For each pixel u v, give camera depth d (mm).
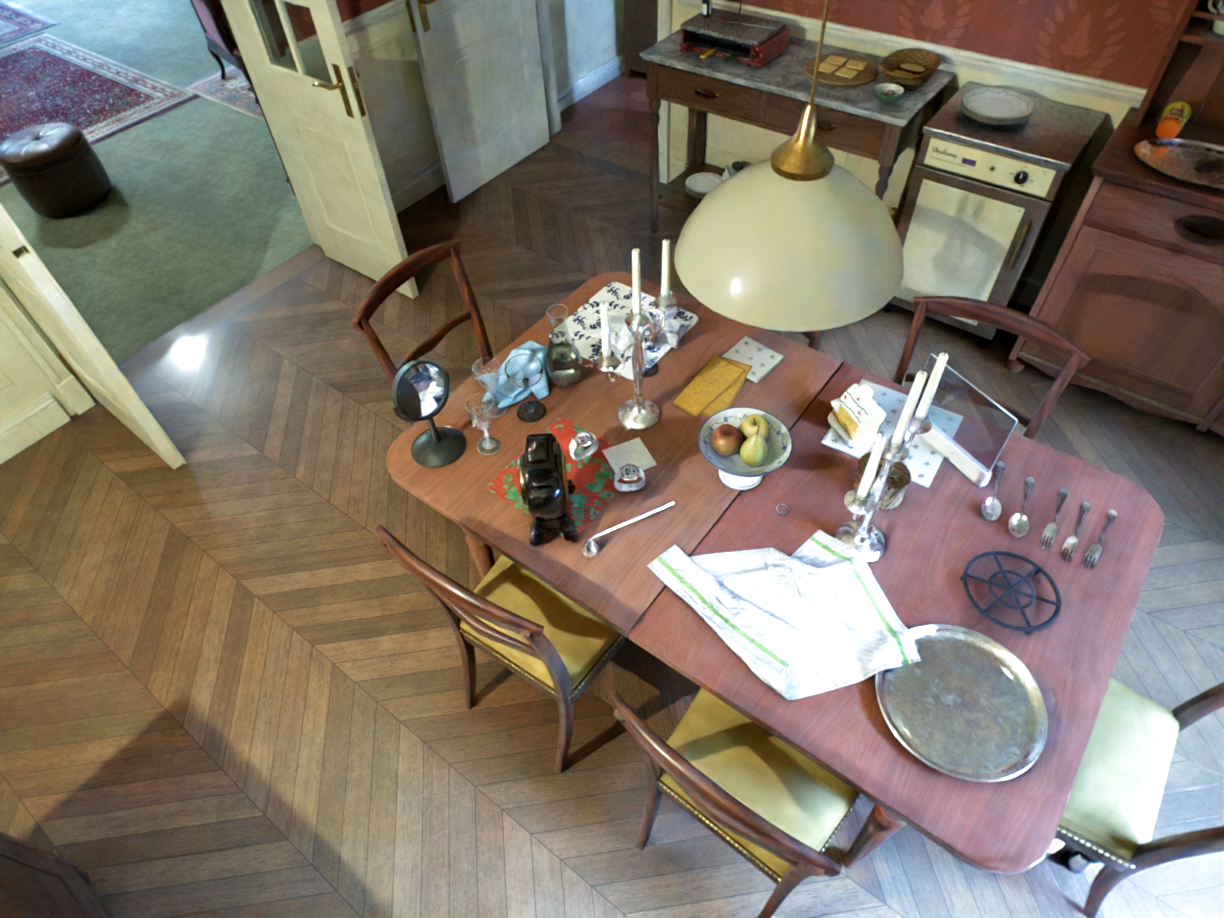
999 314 1983
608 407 2079
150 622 2567
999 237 2840
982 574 1681
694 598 1669
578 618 1978
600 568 1743
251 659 2458
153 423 2849
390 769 2205
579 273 3738
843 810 1668
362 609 2560
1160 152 2478
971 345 3258
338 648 2469
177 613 2585
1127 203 2473
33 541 2820
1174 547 2555
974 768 1411
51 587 2681
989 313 1998
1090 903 1819
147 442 3038
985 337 3140
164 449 2935
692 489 1879
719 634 1610
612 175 4336
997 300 3005
